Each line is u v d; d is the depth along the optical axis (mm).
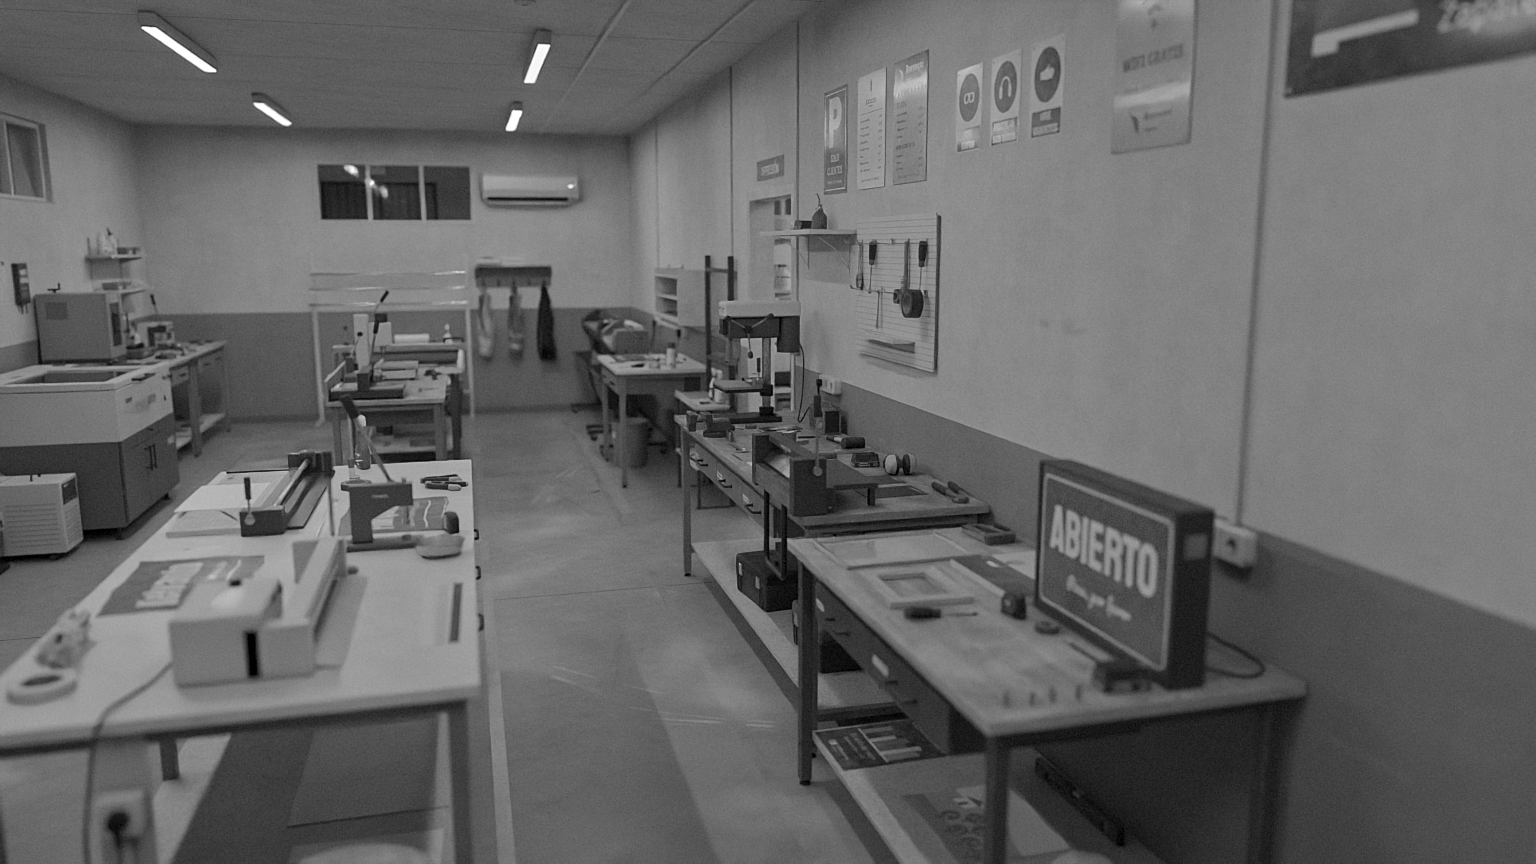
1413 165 2142
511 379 12153
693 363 8726
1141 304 3026
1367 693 2315
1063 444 3460
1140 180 3004
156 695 2283
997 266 3833
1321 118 2364
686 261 9194
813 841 3407
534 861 3301
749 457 4839
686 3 5524
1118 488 2575
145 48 6736
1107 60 3129
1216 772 2808
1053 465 2847
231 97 8947
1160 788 3045
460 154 11635
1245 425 2636
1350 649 2355
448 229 11727
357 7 5598
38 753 2165
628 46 6708
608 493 8214
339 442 6826
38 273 8198
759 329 5740
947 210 4206
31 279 8061
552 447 10105
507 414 12099
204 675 2323
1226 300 2687
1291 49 2432
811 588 3644
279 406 11576
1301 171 2428
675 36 6392
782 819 3539
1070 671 2531
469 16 5823
